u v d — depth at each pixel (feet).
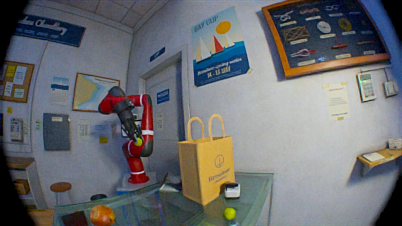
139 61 6.075
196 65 3.700
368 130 1.149
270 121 2.451
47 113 2.833
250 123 2.698
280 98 2.360
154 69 5.188
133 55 6.750
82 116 4.517
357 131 1.324
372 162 0.781
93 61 5.127
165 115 4.907
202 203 1.436
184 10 4.367
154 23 5.722
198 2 3.953
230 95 3.023
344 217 1.030
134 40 7.095
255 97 2.673
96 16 4.820
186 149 1.694
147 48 5.713
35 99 2.438
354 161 1.272
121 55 6.615
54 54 3.181
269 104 2.488
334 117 1.672
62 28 3.257
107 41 5.788
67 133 3.568
